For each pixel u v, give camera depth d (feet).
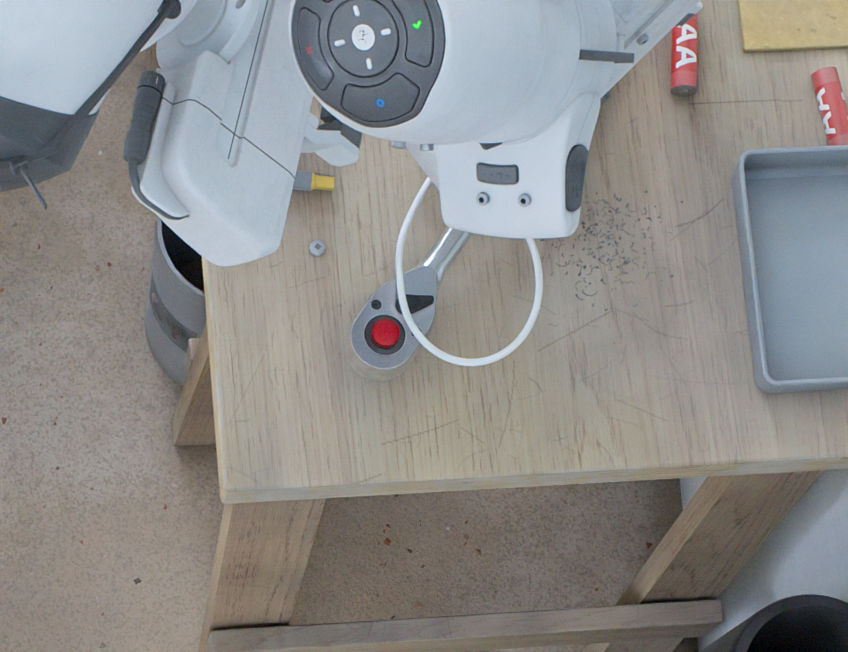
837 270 4.265
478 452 4.161
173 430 6.730
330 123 3.952
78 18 3.111
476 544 6.784
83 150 6.895
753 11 4.337
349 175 4.232
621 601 6.170
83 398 6.765
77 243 6.844
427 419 4.164
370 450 4.146
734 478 5.152
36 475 6.714
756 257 4.257
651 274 4.246
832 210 4.285
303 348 4.168
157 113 3.622
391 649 5.966
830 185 4.293
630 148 4.285
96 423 6.755
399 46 3.178
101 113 6.919
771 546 6.068
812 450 4.212
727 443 4.202
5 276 6.809
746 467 4.225
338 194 4.224
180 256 6.753
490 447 4.165
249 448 4.129
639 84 4.308
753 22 4.333
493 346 4.198
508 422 4.175
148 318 6.658
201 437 6.634
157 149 3.609
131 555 6.696
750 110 4.317
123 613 6.665
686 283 4.248
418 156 3.928
